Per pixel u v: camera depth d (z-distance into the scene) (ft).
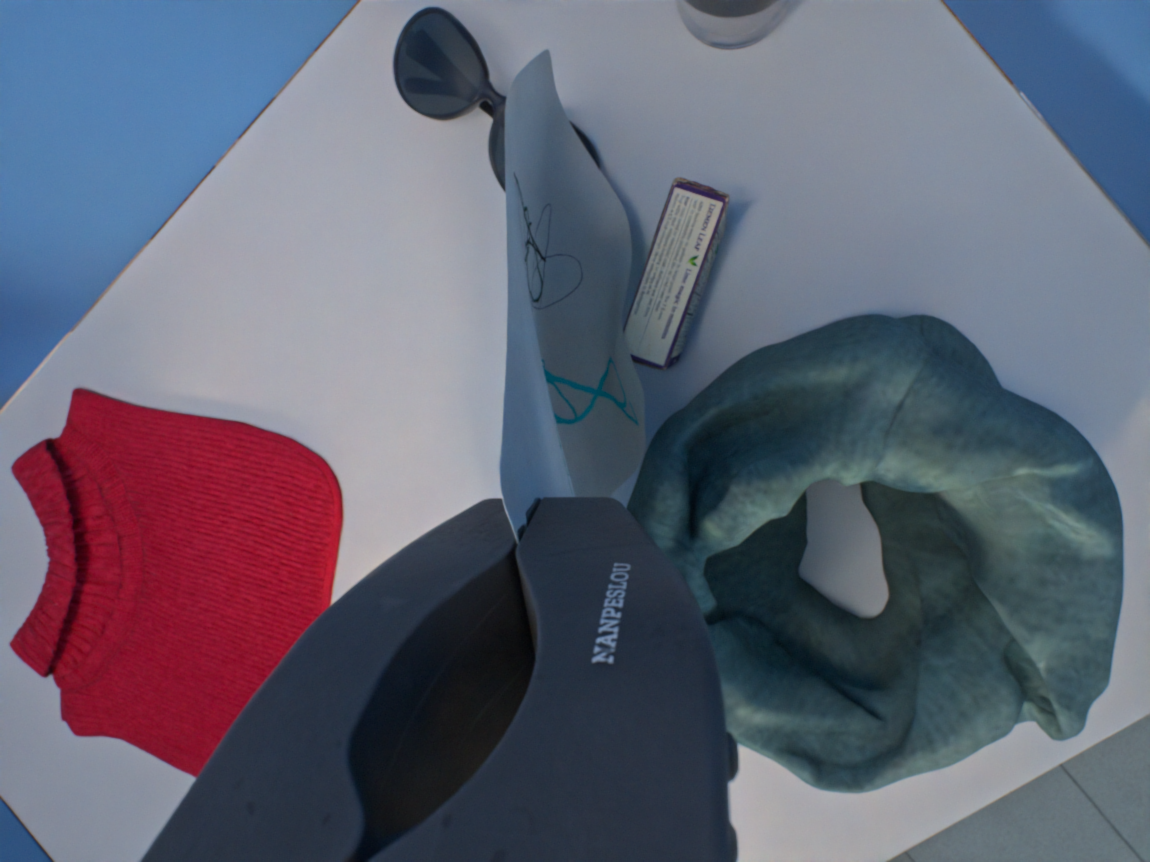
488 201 1.344
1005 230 1.186
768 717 1.108
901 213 1.212
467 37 1.209
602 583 0.355
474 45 1.209
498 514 0.448
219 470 1.520
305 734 0.281
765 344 1.286
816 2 1.190
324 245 1.420
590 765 0.256
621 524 0.421
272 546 1.523
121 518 1.577
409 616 0.341
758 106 1.230
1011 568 1.009
